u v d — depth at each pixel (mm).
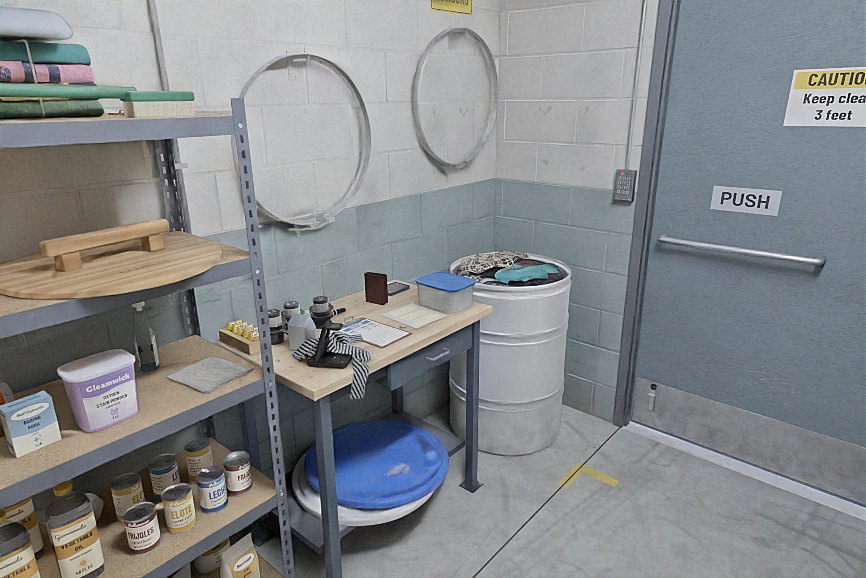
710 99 2402
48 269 1375
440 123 2701
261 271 1564
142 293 1337
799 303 2376
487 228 3172
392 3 2335
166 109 1330
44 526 1669
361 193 2413
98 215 1668
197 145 1843
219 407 1555
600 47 2587
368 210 2463
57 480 1285
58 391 1590
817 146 2208
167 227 1541
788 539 2266
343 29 2178
